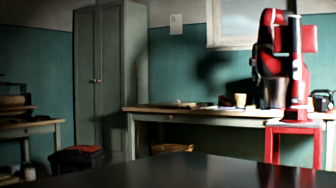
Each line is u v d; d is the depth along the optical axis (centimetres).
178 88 356.6
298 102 186.4
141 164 66.2
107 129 359.0
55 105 365.7
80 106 379.9
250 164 64.2
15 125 252.5
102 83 360.5
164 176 57.5
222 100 305.0
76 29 378.9
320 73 279.4
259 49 208.3
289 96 189.7
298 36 188.0
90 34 368.2
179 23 353.1
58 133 294.1
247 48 315.1
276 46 197.7
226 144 329.6
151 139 377.2
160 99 369.1
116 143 353.0
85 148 276.8
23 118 294.6
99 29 359.7
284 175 55.4
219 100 299.8
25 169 281.0
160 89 368.6
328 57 274.9
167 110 289.2
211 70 335.8
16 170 293.0
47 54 355.4
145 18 370.8
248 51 314.5
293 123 183.7
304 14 284.5
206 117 275.1
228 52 325.4
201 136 344.1
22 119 290.4
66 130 379.1
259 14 322.8
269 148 185.6
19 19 323.4
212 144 337.7
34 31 339.9
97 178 56.2
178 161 68.5
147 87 375.3
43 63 351.2
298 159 291.8
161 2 364.2
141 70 365.9
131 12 350.1
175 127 360.1
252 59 260.2
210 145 338.9
